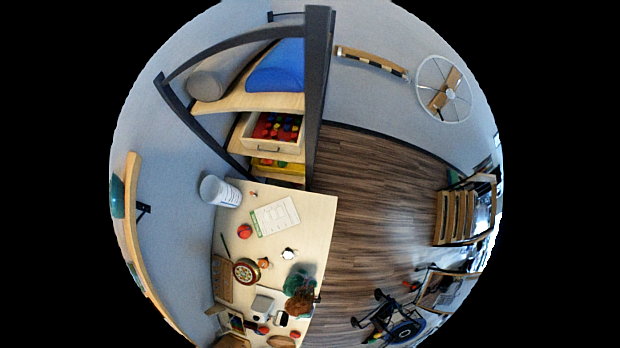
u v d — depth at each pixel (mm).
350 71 902
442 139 1183
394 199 1492
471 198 928
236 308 479
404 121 1261
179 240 343
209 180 459
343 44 642
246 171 874
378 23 286
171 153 296
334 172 1568
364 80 953
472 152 862
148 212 187
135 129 81
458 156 1241
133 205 55
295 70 265
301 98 309
